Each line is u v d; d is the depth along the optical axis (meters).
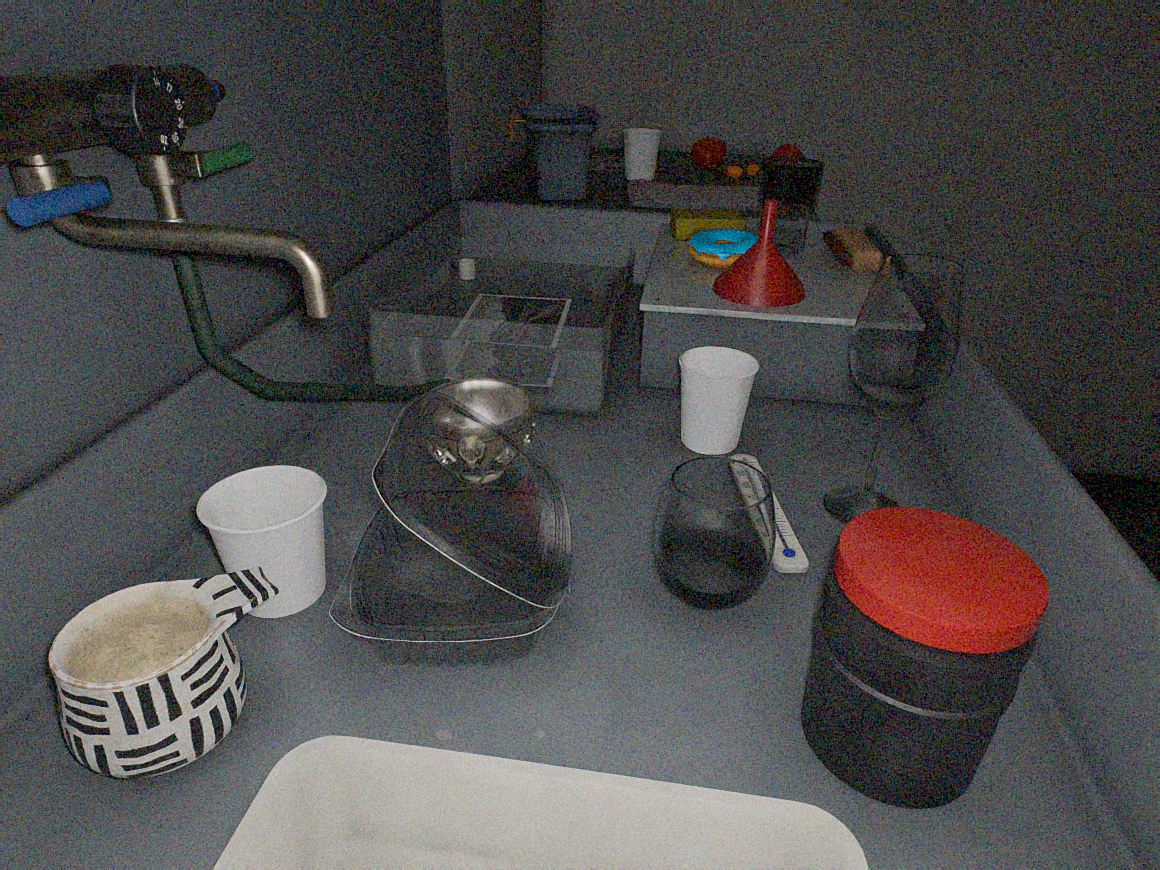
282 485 0.577
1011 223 1.886
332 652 0.523
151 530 0.581
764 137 1.878
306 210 0.795
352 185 0.894
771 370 0.877
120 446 0.540
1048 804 0.436
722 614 0.566
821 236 1.143
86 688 0.392
